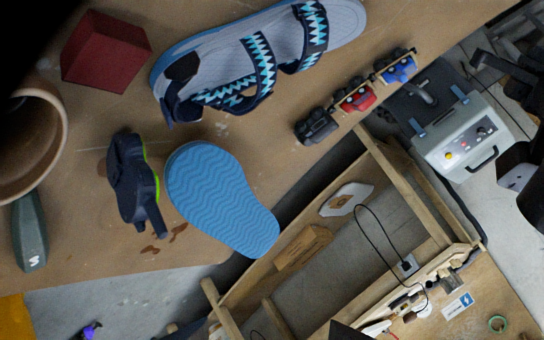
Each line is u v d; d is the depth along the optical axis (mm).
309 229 2374
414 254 2062
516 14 1647
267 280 2713
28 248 315
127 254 561
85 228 433
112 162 346
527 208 329
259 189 691
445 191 2500
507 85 354
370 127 2242
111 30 206
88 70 212
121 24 222
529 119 2262
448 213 2446
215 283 2732
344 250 2773
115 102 310
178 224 606
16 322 1112
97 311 1872
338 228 2724
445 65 1722
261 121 528
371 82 565
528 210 329
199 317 3024
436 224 2030
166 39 289
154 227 348
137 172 339
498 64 316
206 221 520
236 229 576
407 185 2029
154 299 2280
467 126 1756
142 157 357
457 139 1798
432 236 2018
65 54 195
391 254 2679
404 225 2618
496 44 1832
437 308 2633
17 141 205
